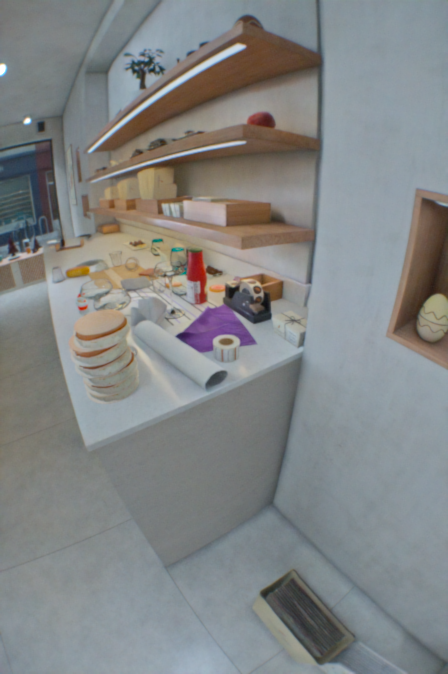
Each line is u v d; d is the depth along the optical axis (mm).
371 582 843
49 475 1399
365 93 394
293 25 576
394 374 595
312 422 895
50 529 1123
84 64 1823
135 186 1764
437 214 485
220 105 1029
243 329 937
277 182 972
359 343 656
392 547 718
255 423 882
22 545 1012
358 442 748
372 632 741
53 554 1015
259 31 460
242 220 944
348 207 552
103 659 651
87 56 1689
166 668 660
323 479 933
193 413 694
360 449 749
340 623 595
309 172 843
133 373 649
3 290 4045
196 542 1082
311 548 1121
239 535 1195
